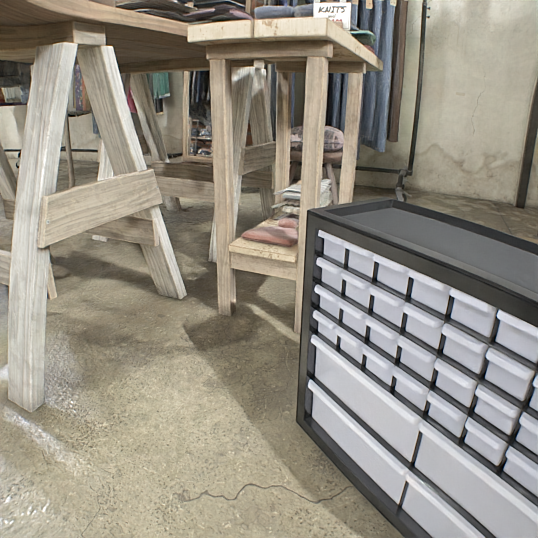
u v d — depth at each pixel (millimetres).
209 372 872
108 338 987
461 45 2312
